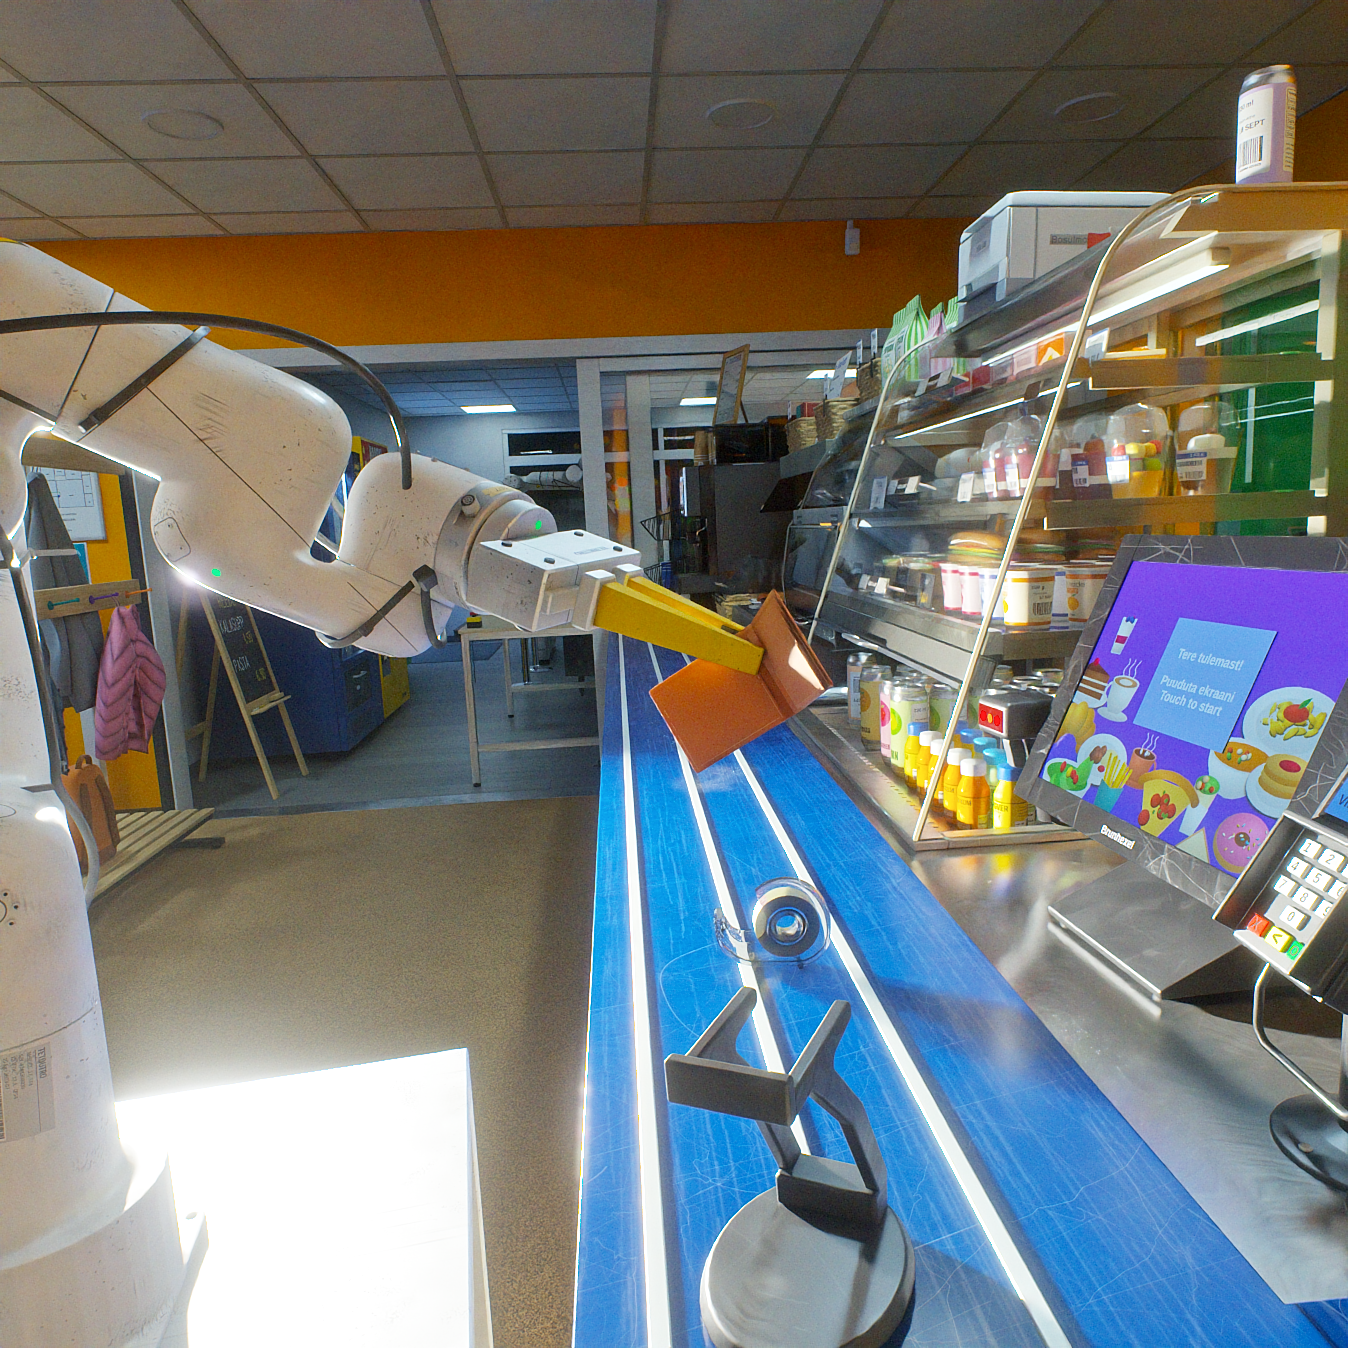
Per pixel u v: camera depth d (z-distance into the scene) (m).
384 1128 0.687
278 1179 0.638
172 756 4.618
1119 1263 0.496
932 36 2.785
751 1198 0.556
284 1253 0.572
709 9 2.582
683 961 0.859
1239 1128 0.629
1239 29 2.828
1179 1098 0.663
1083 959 0.871
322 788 5.162
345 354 0.469
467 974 2.920
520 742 5.035
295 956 3.101
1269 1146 0.610
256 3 2.453
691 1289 0.492
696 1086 0.406
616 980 0.829
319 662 5.622
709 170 3.772
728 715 0.537
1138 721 0.892
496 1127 2.166
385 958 3.056
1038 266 1.680
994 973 0.810
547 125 3.279
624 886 1.043
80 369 0.467
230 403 0.504
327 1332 0.513
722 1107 0.403
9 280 0.448
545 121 3.246
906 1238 0.500
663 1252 0.515
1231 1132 0.625
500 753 5.780
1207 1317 0.461
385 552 0.571
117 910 3.563
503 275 4.406
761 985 0.808
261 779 5.417
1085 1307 0.470
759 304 4.507
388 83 2.921
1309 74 3.154
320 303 4.367
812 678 0.467
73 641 3.599
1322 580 0.747
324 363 4.394
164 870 3.977
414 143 3.379
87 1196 0.505
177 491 0.514
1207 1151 0.608
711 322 4.503
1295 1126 0.618
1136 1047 0.727
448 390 9.268
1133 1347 0.447
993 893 1.029
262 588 0.534
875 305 4.546
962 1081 0.660
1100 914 0.910
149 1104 0.730
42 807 0.537
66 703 3.691
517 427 11.389
